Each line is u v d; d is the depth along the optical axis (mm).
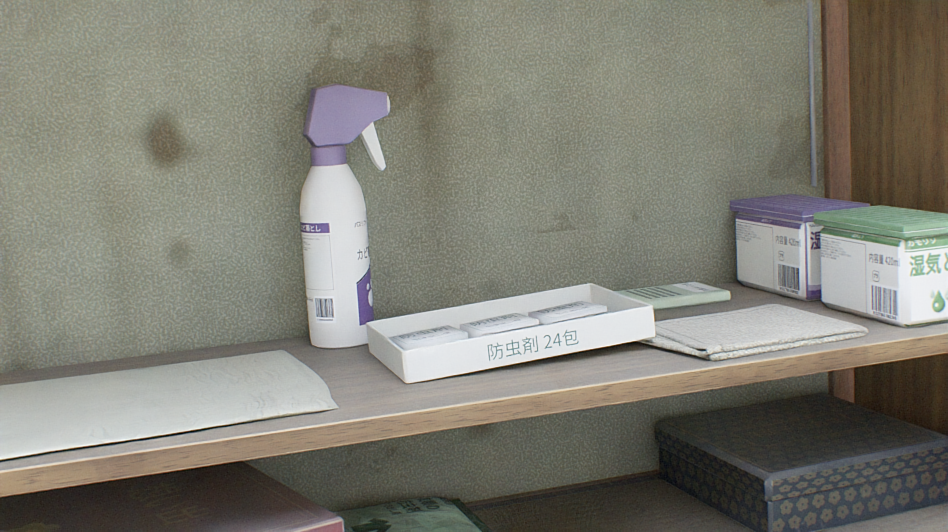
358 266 1271
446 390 1083
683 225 1502
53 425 1028
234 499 1126
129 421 1025
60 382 1185
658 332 1216
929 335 1178
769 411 1493
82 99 1268
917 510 1344
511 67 1409
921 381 1426
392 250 1391
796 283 1372
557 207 1447
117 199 1291
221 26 1303
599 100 1447
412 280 1403
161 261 1313
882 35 1427
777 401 1533
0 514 1123
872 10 1439
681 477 1442
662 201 1489
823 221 1306
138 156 1293
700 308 1368
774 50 1512
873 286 1240
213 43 1303
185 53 1295
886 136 1440
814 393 1590
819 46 1531
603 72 1445
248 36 1313
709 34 1482
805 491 1283
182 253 1319
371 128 1282
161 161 1301
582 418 1491
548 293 1298
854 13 1471
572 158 1446
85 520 1096
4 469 929
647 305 1180
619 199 1471
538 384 1084
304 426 998
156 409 1060
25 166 1259
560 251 1455
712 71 1489
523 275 1444
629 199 1475
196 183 1315
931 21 1346
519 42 1408
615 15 1441
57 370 1255
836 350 1146
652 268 1496
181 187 1310
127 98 1282
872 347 1158
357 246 1268
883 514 1327
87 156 1277
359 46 1351
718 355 1127
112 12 1267
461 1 1381
